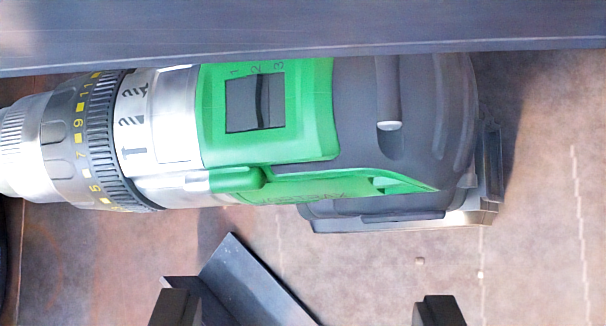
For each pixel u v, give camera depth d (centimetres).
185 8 5.9
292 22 6.2
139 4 5.9
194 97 26.9
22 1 5.9
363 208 41.2
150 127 27.7
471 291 45.2
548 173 43.9
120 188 29.6
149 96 27.8
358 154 25.0
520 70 45.2
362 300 48.2
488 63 46.1
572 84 43.8
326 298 49.3
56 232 59.8
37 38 7.1
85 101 29.8
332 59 25.3
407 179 25.2
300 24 6.2
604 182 42.4
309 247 50.1
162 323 13.8
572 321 42.5
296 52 7.2
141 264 55.9
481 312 44.9
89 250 58.2
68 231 59.3
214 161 26.8
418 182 25.2
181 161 27.4
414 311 15.4
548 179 43.9
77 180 30.3
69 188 30.8
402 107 24.2
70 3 5.9
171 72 27.9
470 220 41.8
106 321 56.8
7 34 7.0
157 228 55.5
